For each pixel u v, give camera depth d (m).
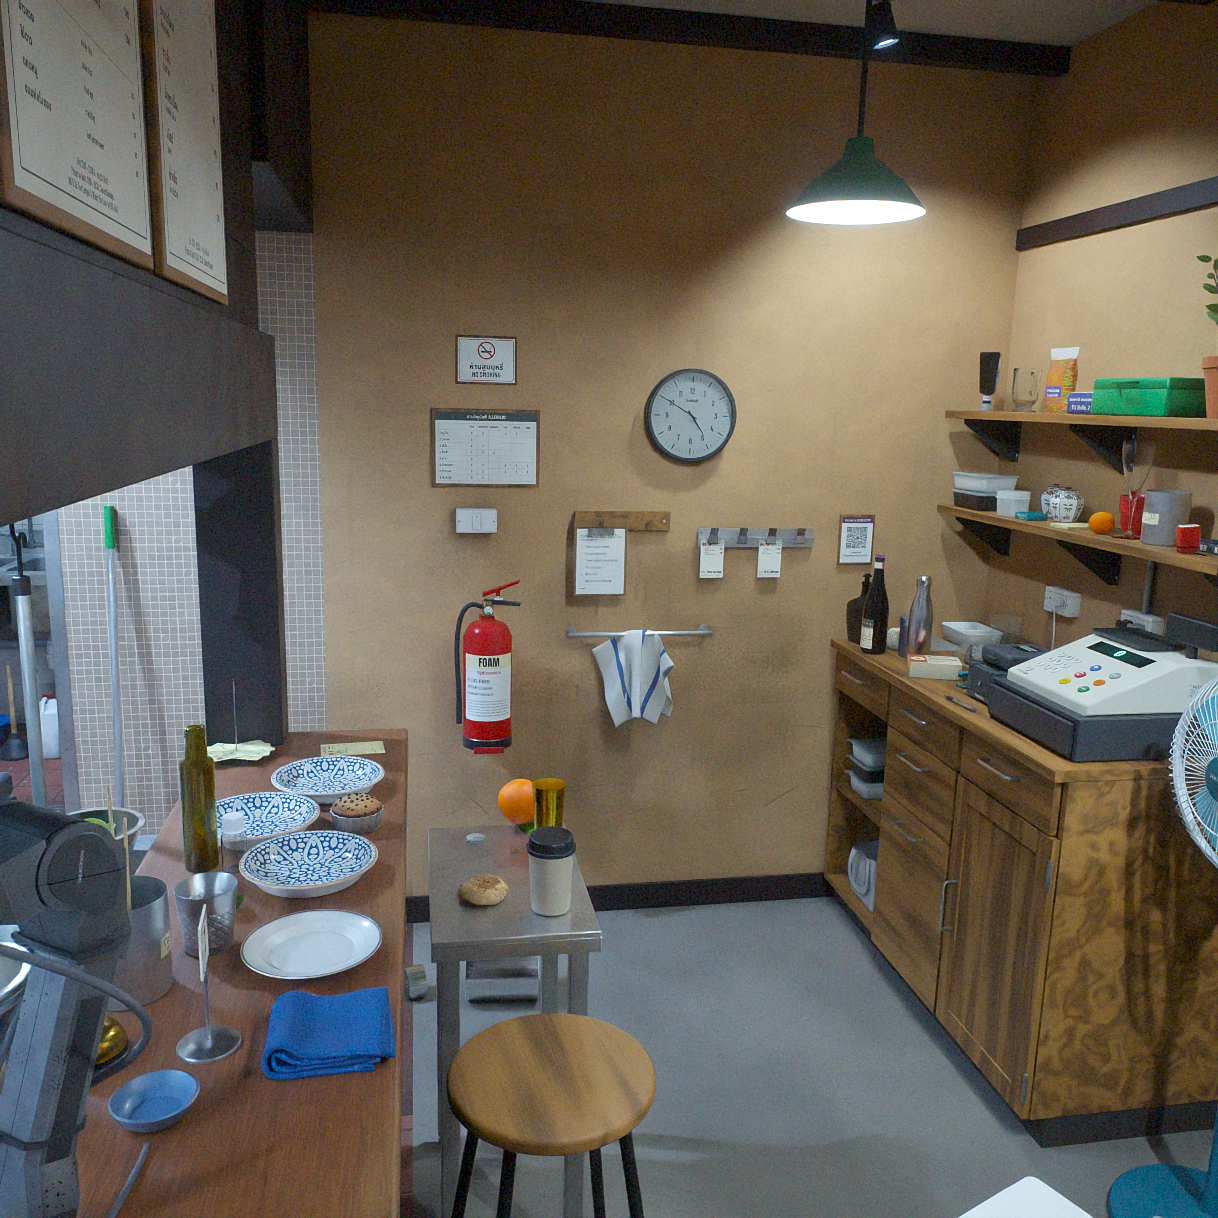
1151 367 2.744
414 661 3.249
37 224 0.867
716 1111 2.540
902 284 3.290
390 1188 0.972
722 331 3.218
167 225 1.272
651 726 3.430
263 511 2.073
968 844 2.645
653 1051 2.768
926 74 3.176
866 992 3.071
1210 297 2.538
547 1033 1.717
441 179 2.991
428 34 2.912
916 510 3.447
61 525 2.991
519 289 3.088
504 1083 1.591
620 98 3.034
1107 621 2.930
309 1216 0.936
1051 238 3.142
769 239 3.189
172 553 3.060
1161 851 2.335
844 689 3.390
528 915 1.937
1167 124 2.676
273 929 1.401
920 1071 2.713
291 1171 0.990
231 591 2.092
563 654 3.329
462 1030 2.837
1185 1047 2.456
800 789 3.571
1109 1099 2.446
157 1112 1.058
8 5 0.776
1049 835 2.298
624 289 3.142
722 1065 2.717
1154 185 2.725
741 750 3.504
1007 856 2.470
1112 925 2.351
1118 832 2.305
